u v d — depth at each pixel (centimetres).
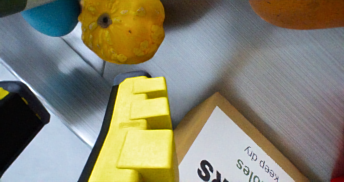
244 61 13.9
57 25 19.0
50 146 25.7
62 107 25.3
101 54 11.7
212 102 16.2
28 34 27.7
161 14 11.7
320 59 11.0
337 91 11.5
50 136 26.2
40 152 24.9
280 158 16.9
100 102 28.0
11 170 22.8
